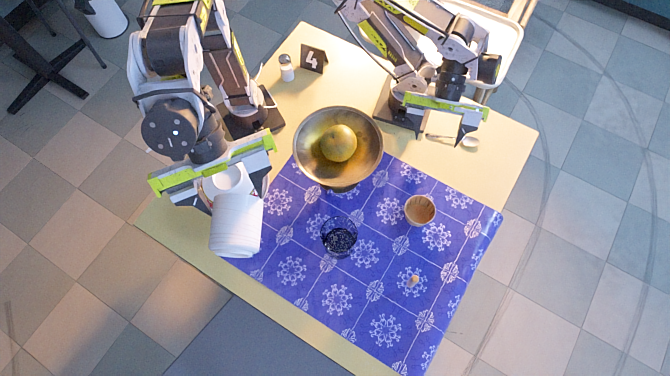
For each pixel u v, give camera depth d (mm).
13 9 2146
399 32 888
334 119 917
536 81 1995
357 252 933
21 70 2105
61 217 1782
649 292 1595
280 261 929
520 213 1735
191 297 1635
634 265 1637
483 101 1735
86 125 1963
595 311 1573
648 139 1856
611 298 1590
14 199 1821
